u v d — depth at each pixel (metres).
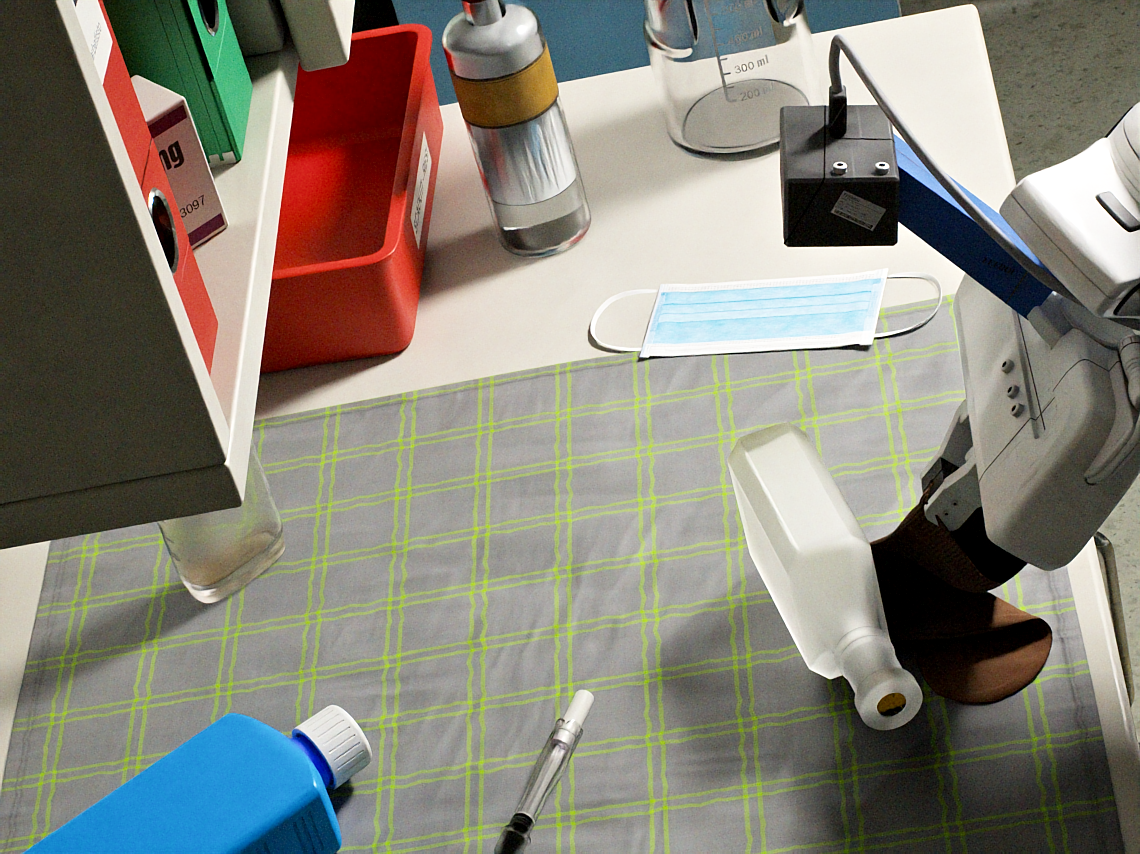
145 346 0.930
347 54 1.165
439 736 1.438
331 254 1.779
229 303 1.030
